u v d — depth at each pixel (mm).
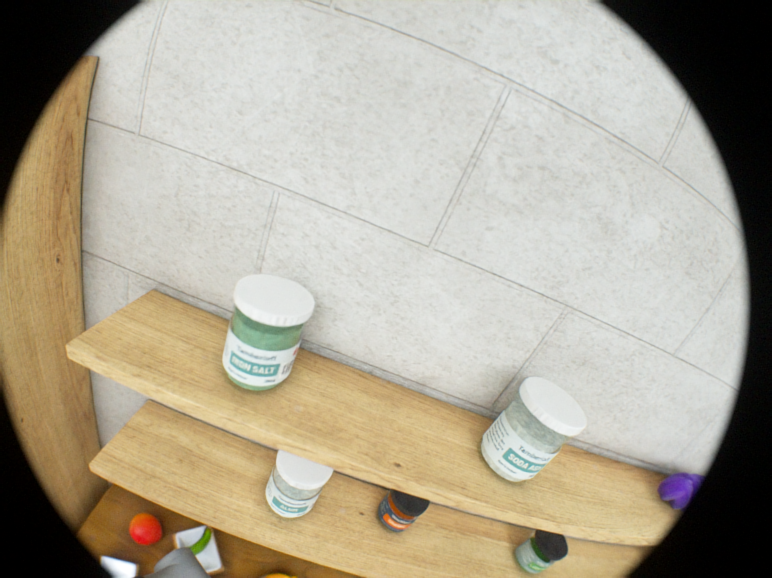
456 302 485
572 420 403
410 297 489
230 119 407
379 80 371
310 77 377
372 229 451
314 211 449
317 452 393
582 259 435
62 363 552
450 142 393
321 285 497
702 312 444
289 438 393
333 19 346
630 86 336
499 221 427
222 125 411
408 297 490
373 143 403
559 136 374
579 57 333
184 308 521
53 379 537
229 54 372
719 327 450
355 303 504
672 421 540
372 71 368
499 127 379
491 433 469
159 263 512
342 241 463
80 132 416
